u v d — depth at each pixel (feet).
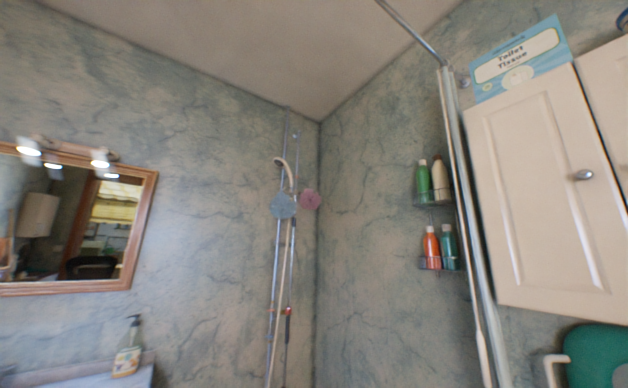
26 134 3.126
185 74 4.571
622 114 1.482
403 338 3.173
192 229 4.041
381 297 3.613
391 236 3.654
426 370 2.838
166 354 3.469
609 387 1.628
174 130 4.225
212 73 4.793
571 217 1.595
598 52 1.623
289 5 3.427
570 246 1.575
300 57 4.334
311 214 5.617
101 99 3.693
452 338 2.652
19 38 3.294
